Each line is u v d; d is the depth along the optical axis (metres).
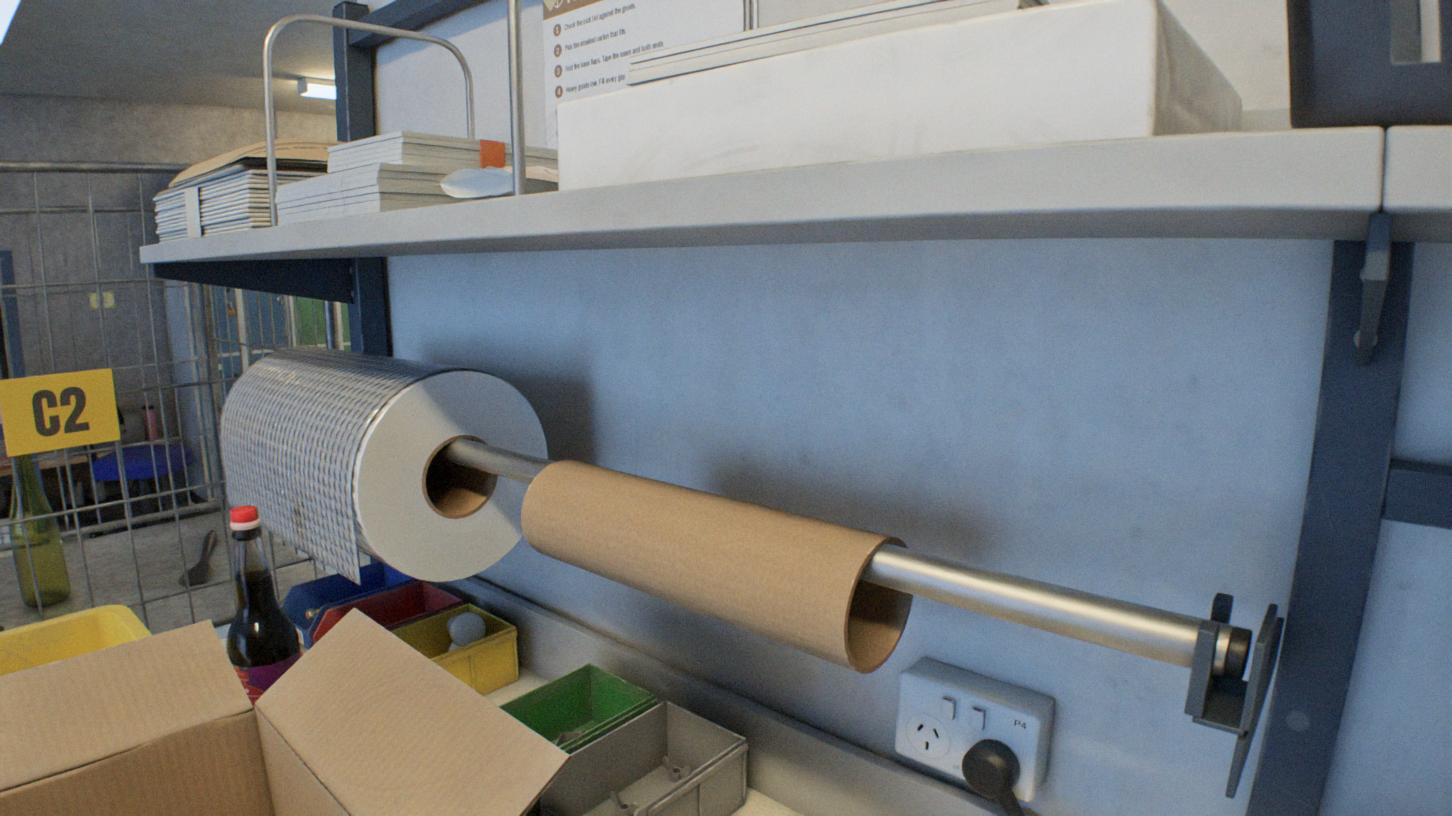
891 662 0.687
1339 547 0.418
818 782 0.730
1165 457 0.520
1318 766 0.434
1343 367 0.406
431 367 0.788
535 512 0.629
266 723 0.598
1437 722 0.424
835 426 0.692
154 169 1.025
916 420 0.640
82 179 4.199
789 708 0.773
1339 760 0.465
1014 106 0.273
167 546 1.480
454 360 1.086
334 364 0.860
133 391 1.043
